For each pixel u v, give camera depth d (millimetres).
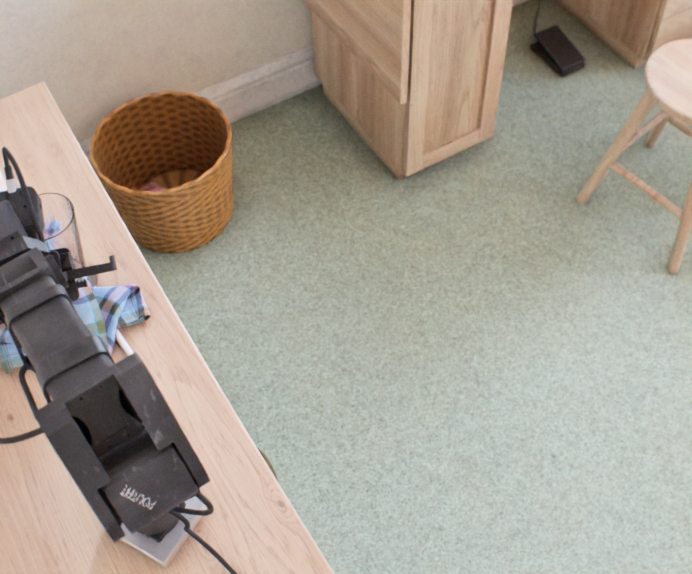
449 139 2318
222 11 2245
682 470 1910
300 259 2251
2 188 1204
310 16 2423
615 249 2261
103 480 618
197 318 2153
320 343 2110
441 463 1932
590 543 1821
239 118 2536
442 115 2225
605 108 2556
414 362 2078
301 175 2413
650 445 1947
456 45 2056
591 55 2690
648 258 2243
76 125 2251
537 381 2045
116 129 2224
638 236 2284
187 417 1071
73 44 2068
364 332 2126
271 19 2355
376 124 2332
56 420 602
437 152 2317
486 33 2082
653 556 1801
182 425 1065
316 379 2055
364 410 2008
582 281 2204
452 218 2322
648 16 2478
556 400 2016
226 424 1065
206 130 2289
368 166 2429
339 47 2314
